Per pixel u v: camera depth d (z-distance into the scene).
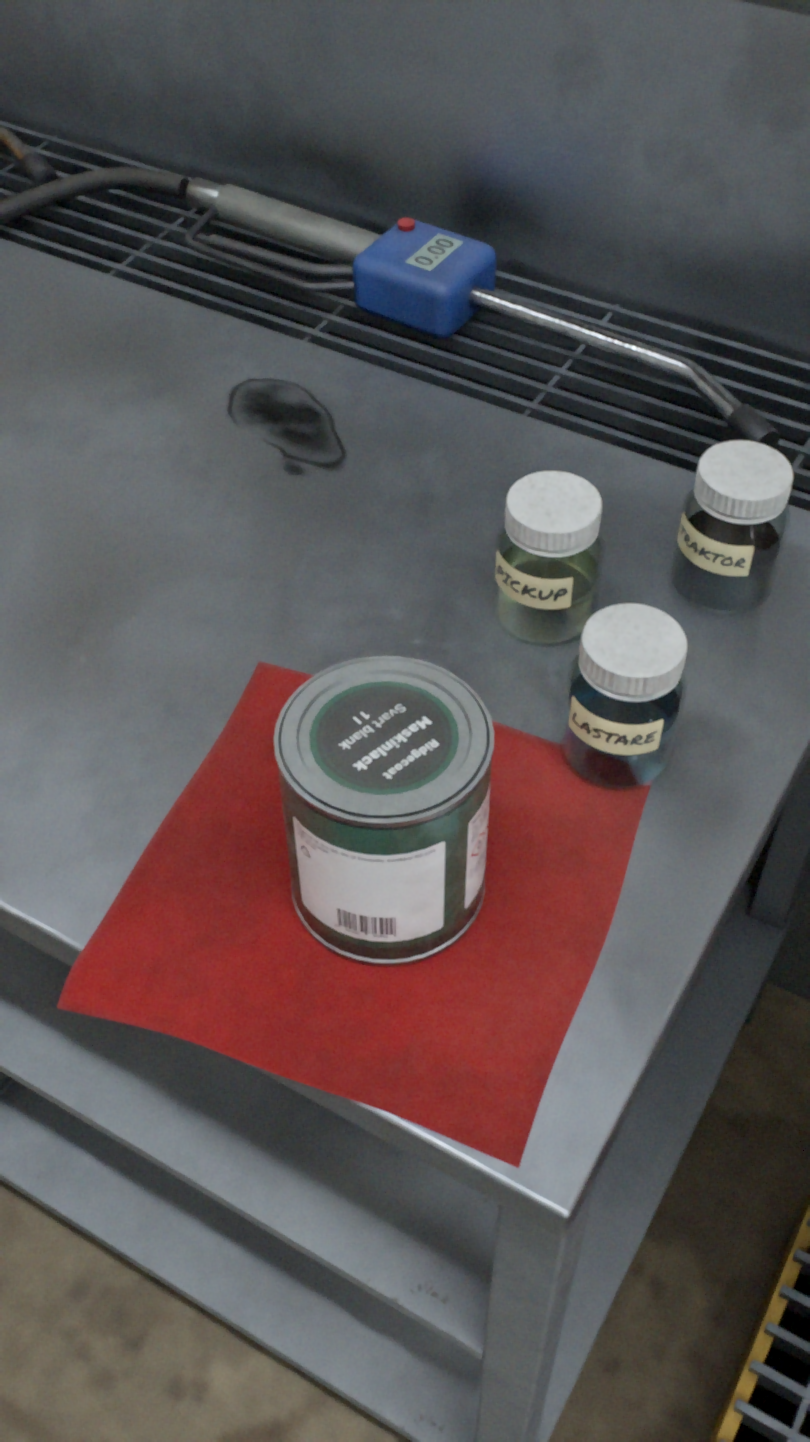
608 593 0.930
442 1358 1.258
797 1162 1.600
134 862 0.792
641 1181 1.363
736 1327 1.482
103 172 1.243
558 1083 0.701
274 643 0.903
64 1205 1.354
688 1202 1.571
